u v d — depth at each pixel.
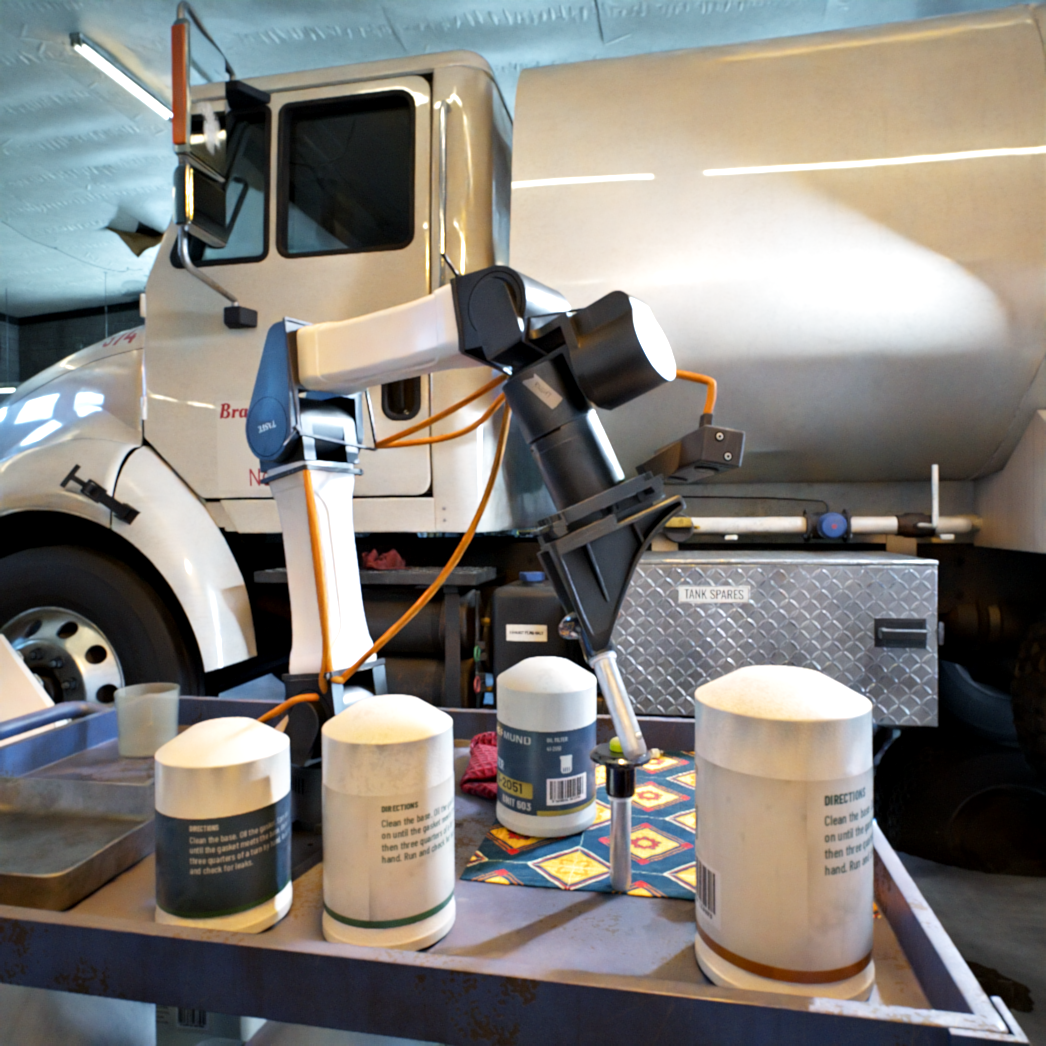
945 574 2.748
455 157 2.501
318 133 2.950
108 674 2.629
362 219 3.651
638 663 2.221
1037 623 2.452
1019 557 2.700
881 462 2.510
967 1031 0.368
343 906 0.500
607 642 0.536
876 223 2.083
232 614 2.584
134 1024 0.645
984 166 2.048
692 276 2.162
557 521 0.526
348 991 0.435
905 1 5.248
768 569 2.146
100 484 2.586
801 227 2.121
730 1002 0.392
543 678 0.679
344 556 0.687
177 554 2.534
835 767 0.434
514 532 9.711
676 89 2.265
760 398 2.315
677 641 2.198
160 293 2.704
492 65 6.265
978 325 2.048
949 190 2.057
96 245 10.628
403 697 0.554
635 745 0.507
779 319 2.132
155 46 6.252
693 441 0.534
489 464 2.536
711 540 2.875
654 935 0.522
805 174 2.143
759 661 2.153
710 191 2.191
